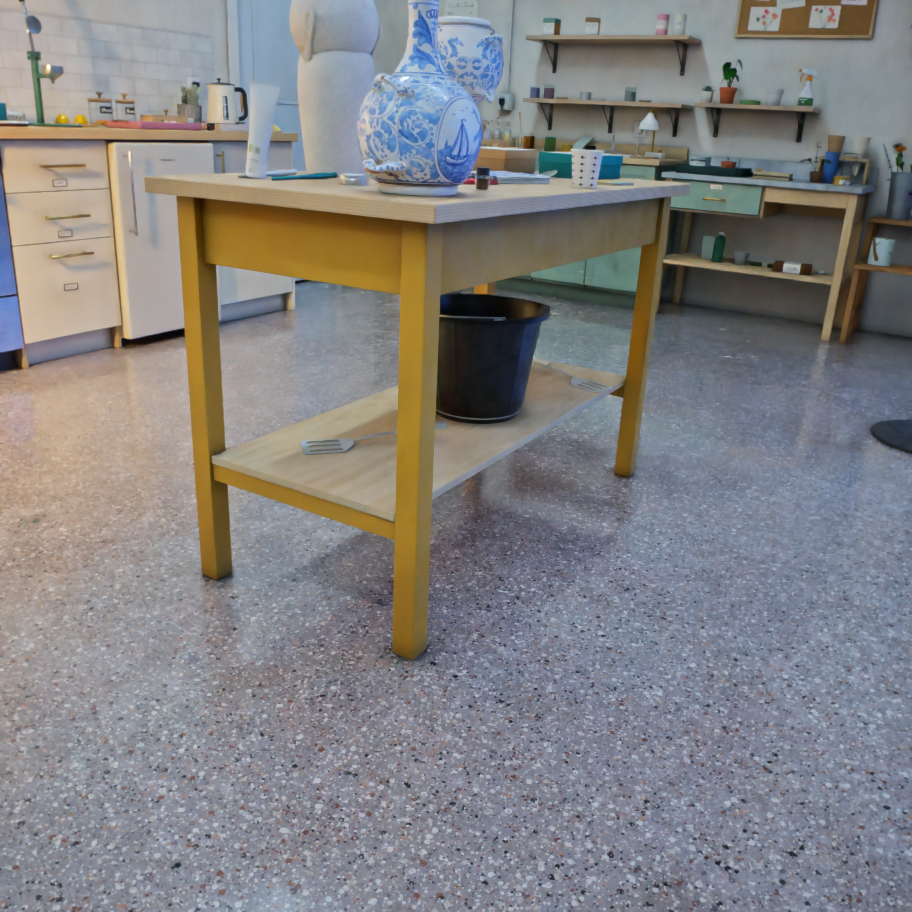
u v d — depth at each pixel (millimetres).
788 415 3267
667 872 1199
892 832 1286
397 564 1598
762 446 2918
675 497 2466
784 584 2009
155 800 1280
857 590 1997
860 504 2483
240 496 2328
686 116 5062
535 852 1224
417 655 1664
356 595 1872
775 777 1391
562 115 5456
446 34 1991
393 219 1337
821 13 4525
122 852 1184
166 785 1310
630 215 2135
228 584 1888
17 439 2644
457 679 1604
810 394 3560
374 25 1747
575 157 1837
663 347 4223
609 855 1224
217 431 1796
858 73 4531
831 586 2010
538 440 2864
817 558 2143
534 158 2453
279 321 4352
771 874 1203
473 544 2128
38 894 1110
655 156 4993
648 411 3226
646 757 1424
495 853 1219
